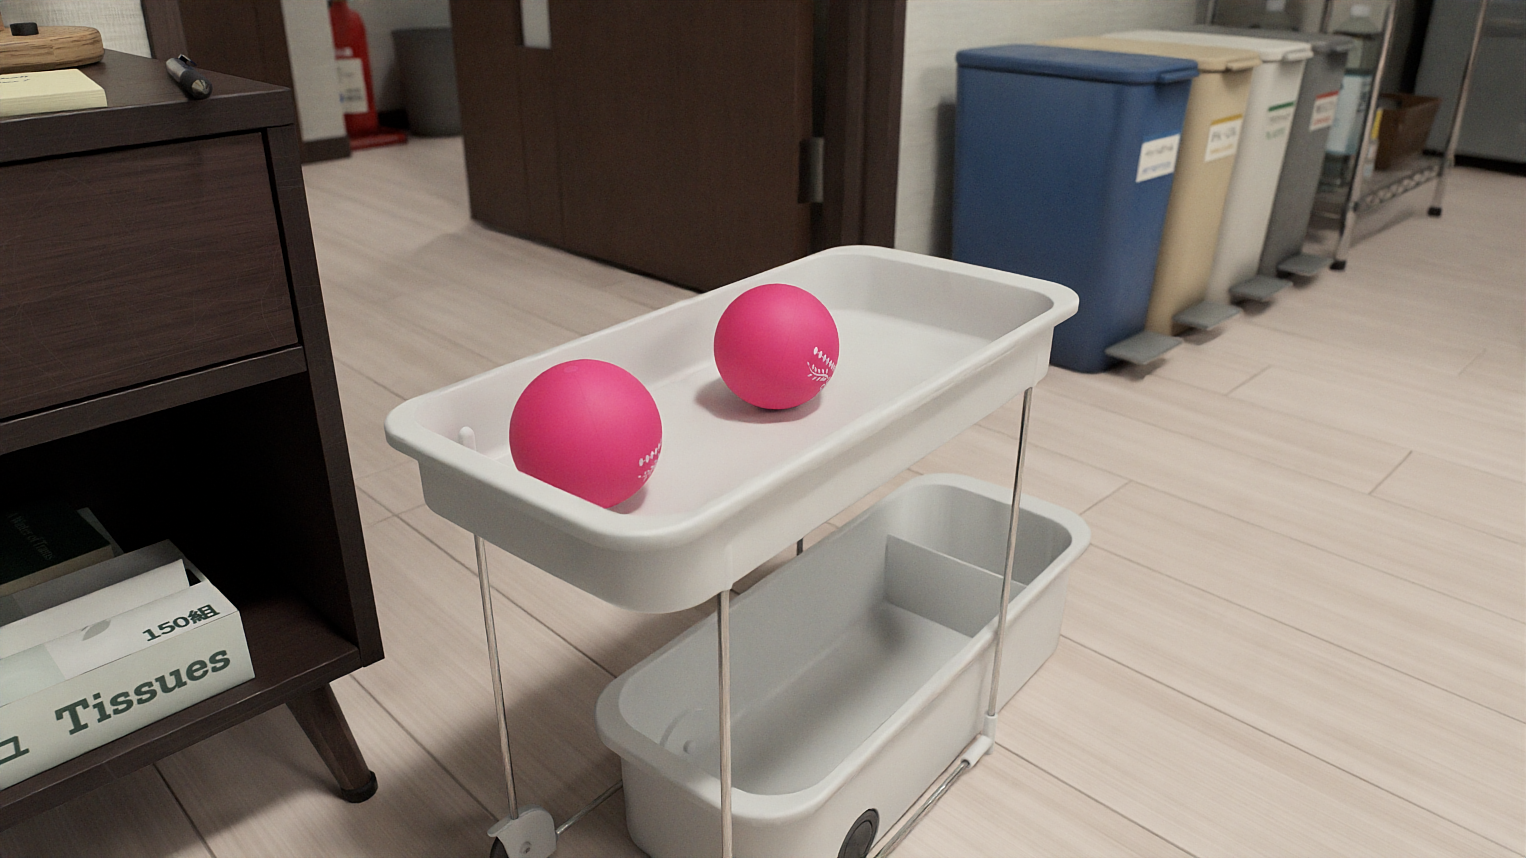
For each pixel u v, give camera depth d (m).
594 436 0.467
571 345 0.583
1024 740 0.775
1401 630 0.894
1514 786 0.726
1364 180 1.970
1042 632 0.823
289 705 0.681
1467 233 2.100
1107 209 1.312
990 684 0.764
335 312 1.638
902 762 0.676
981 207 1.440
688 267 1.707
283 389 0.629
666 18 1.576
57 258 0.488
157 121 0.497
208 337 0.547
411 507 1.086
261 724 0.787
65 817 0.699
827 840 0.620
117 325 0.515
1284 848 0.680
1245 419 1.285
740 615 0.758
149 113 0.494
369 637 0.669
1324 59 1.615
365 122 2.872
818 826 0.607
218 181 0.528
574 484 0.473
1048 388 1.371
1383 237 2.064
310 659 0.656
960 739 0.747
